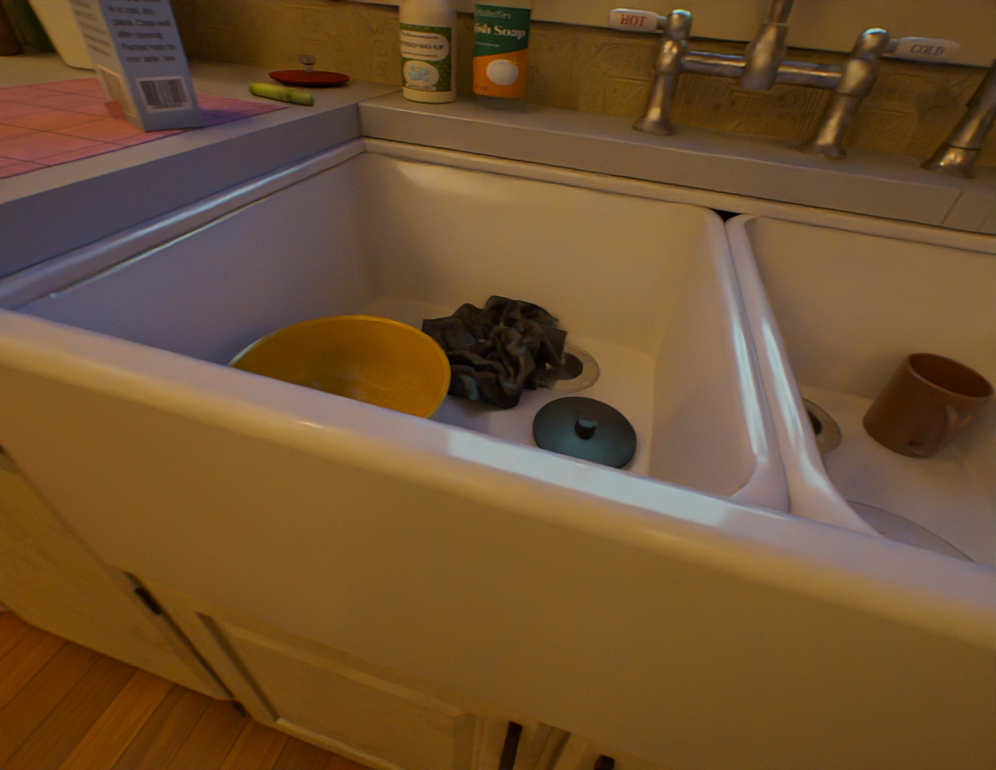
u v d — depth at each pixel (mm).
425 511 217
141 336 374
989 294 518
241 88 608
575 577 215
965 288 521
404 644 322
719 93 616
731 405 280
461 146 589
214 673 706
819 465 237
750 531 187
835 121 530
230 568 327
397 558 251
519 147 571
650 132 576
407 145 601
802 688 217
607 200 570
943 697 192
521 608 246
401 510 222
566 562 210
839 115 526
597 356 662
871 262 531
